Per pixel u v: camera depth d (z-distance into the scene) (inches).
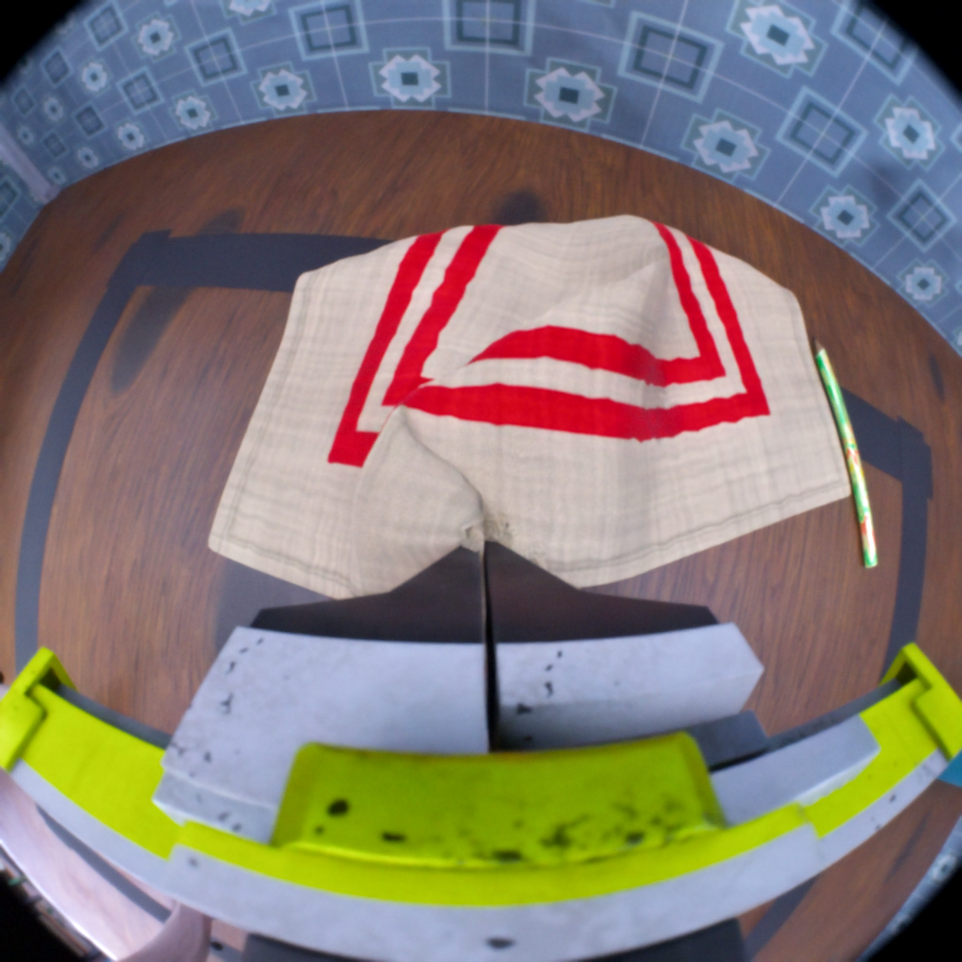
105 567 5.91
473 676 1.99
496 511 4.92
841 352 6.82
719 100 5.53
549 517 4.87
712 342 6.63
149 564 5.95
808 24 2.00
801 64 3.23
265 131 8.47
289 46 5.86
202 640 5.70
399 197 7.48
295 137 8.26
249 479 6.19
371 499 4.49
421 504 4.42
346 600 2.81
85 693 5.31
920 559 5.77
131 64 4.44
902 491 6.12
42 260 8.16
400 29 5.61
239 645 2.06
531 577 3.37
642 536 5.66
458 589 3.10
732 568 5.92
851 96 3.09
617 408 5.13
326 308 6.59
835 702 5.28
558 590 3.06
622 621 2.49
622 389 5.13
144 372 6.74
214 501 6.18
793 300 6.57
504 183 7.56
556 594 2.98
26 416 6.67
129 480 6.27
